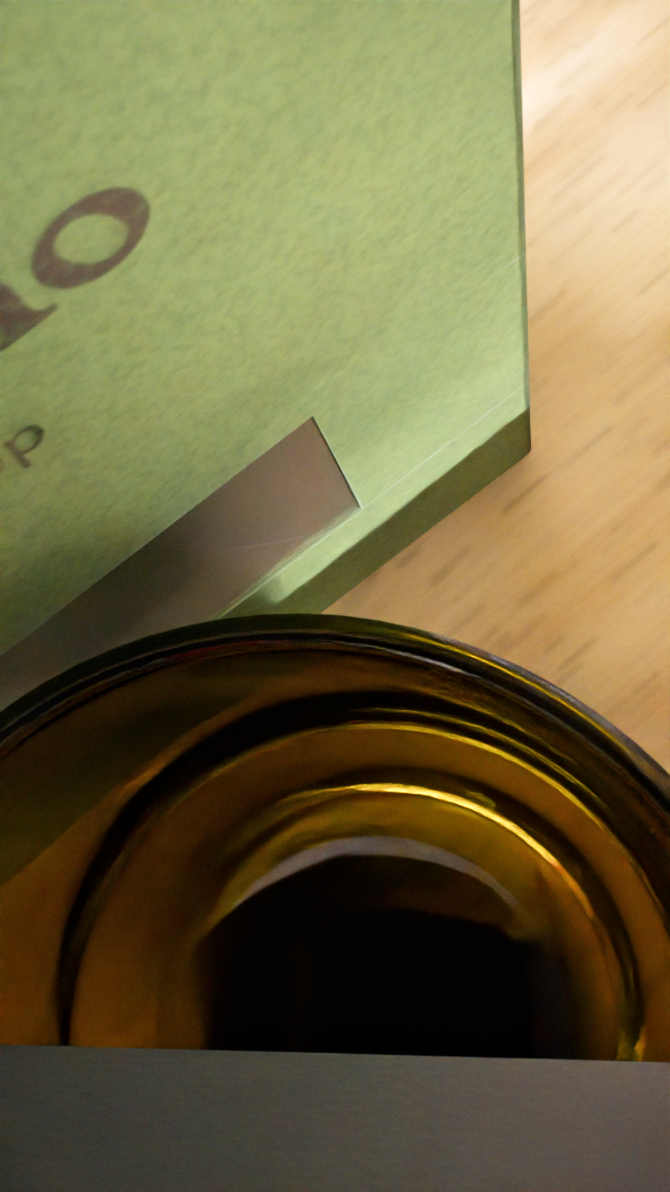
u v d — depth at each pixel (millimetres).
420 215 106
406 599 190
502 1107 52
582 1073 56
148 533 125
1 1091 52
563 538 188
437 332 129
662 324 191
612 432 189
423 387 140
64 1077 54
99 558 123
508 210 116
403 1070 56
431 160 100
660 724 181
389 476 158
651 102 198
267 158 86
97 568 124
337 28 79
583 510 188
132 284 88
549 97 200
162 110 75
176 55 72
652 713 182
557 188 197
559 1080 55
